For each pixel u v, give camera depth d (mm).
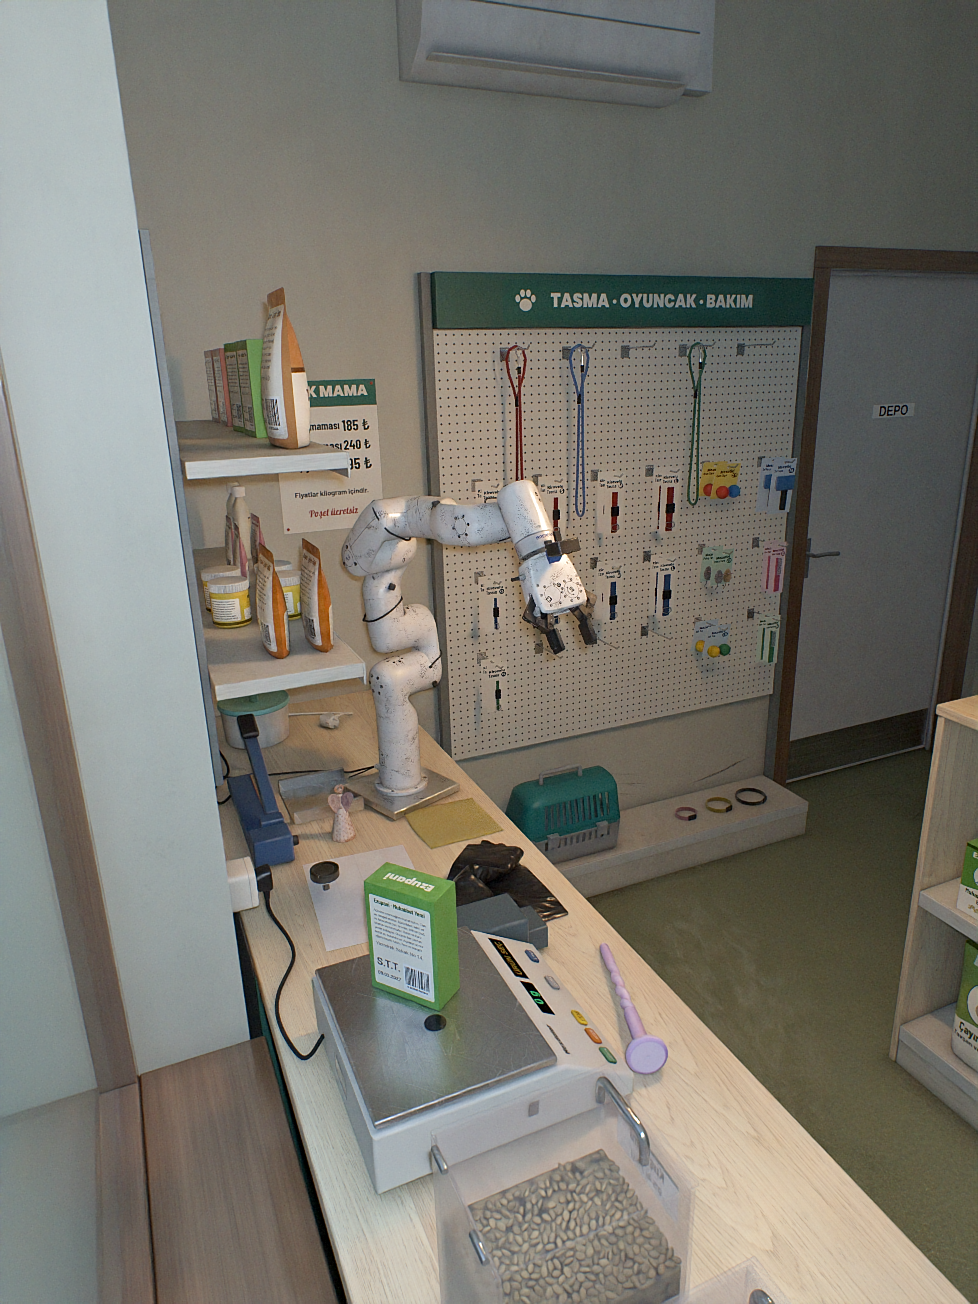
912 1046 2217
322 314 2395
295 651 1501
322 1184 1082
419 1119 1051
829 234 2997
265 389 1404
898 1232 1005
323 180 2304
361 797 1989
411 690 1969
